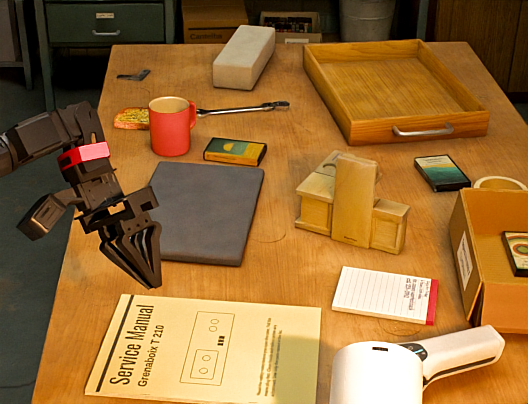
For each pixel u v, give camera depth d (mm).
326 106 1929
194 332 1260
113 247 1071
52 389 1165
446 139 1809
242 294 1348
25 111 3785
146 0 3511
